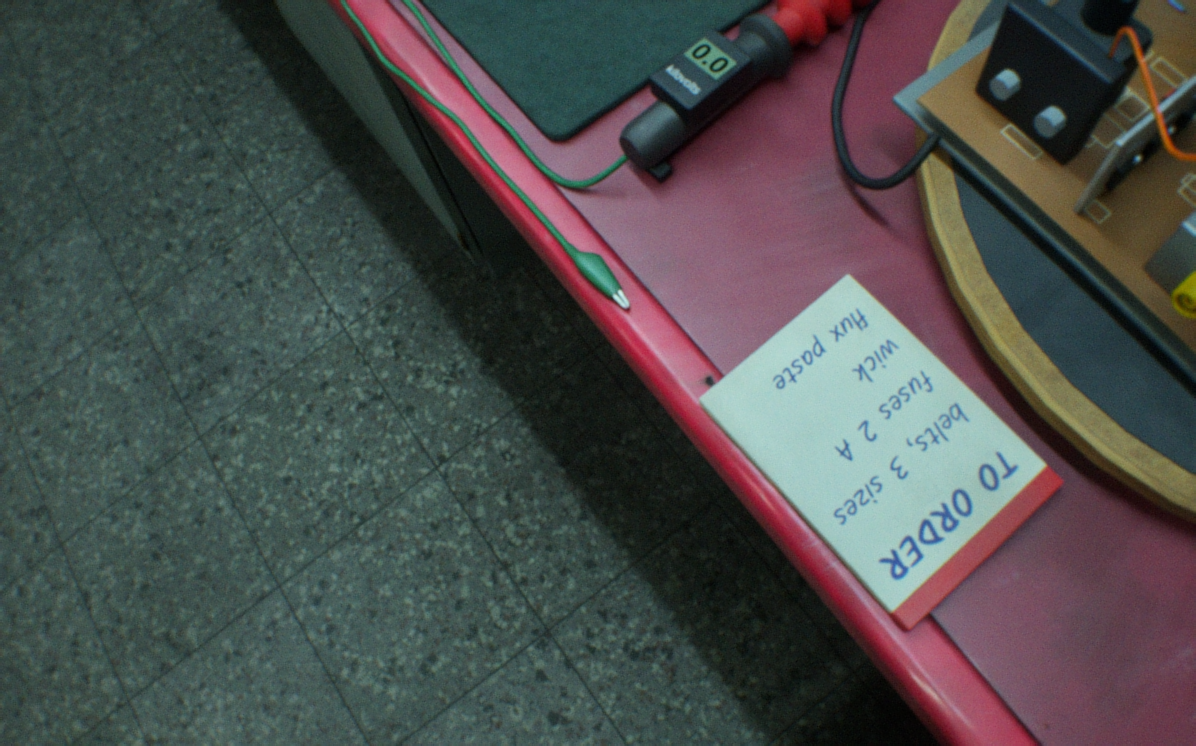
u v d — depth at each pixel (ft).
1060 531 1.293
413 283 4.683
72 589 4.312
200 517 4.359
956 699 1.229
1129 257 1.227
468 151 1.720
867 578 1.282
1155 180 1.267
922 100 1.373
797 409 1.392
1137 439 1.217
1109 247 1.237
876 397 1.381
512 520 4.130
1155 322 1.224
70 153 5.449
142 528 4.383
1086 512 1.297
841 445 1.361
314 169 5.071
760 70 1.586
